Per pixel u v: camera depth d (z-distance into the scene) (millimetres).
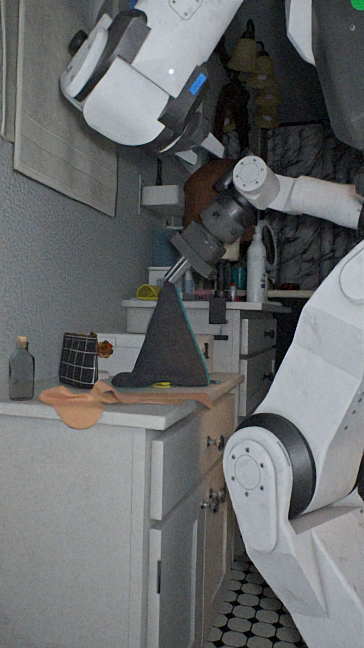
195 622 965
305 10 593
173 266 1046
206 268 1006
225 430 1166
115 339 1118
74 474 781
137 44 509
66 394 790
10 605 816
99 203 1130
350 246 3398
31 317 1052
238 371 1407
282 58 3275
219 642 1207
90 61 525
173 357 1049
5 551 818
